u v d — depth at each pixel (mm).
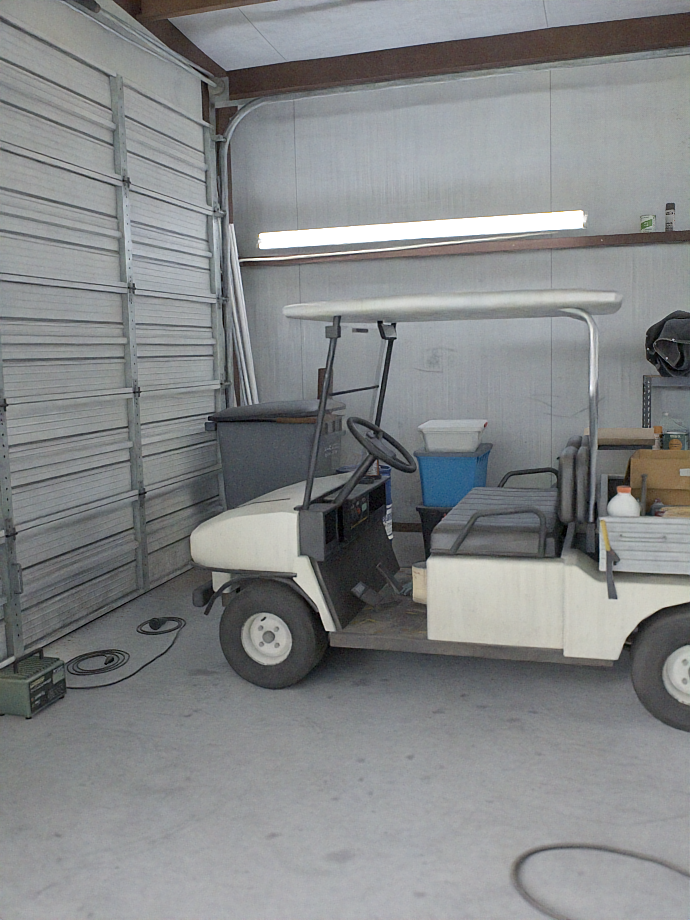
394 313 3380
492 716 3358
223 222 6216
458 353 6584
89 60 4616
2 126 4018
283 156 6799
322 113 6668
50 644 4355
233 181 6952
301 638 3594
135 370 5113
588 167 6146
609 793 2743
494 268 6439
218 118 6520
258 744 3171
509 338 6458
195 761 3048
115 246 4965
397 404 6777
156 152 5402
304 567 3536
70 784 2898
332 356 3459
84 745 3194
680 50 5202
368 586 4014
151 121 5339
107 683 3809
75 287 4526
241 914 2193
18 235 4150
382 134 6554
